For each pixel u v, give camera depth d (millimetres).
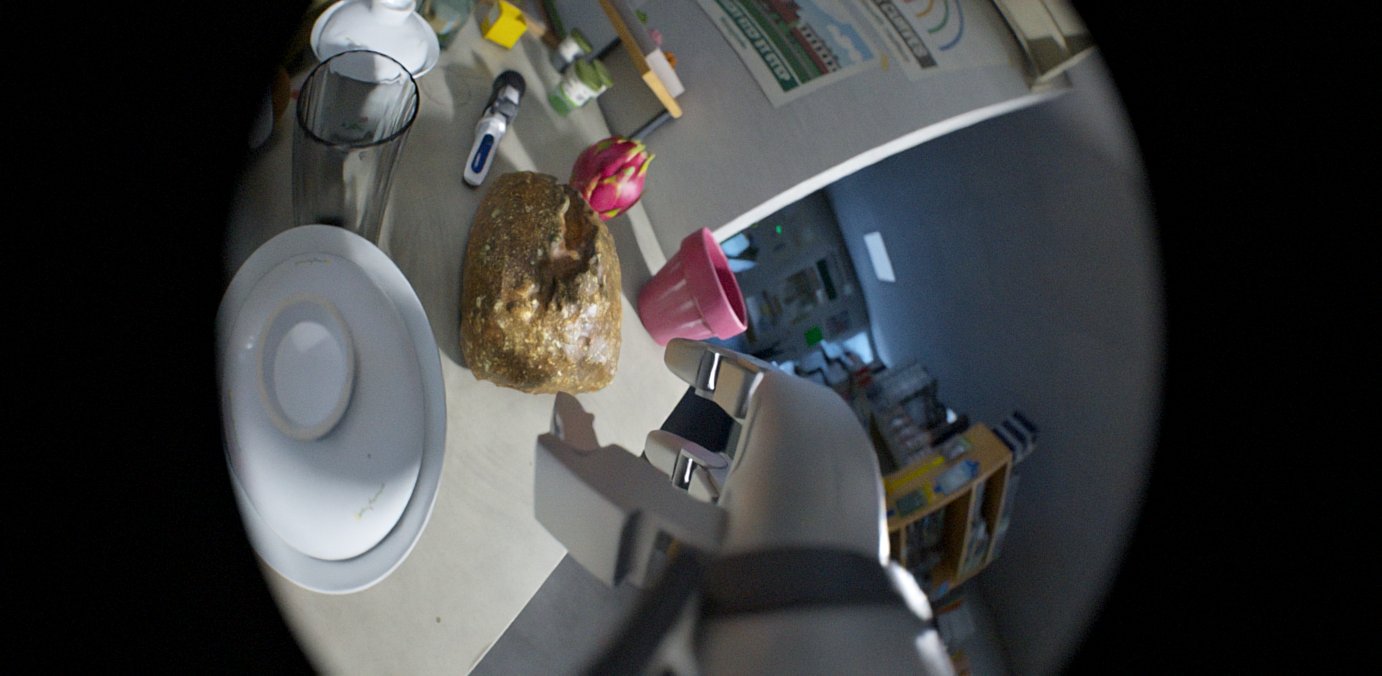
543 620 574
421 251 122
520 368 140
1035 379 668
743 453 75
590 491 56
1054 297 456
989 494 653
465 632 65
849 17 309
